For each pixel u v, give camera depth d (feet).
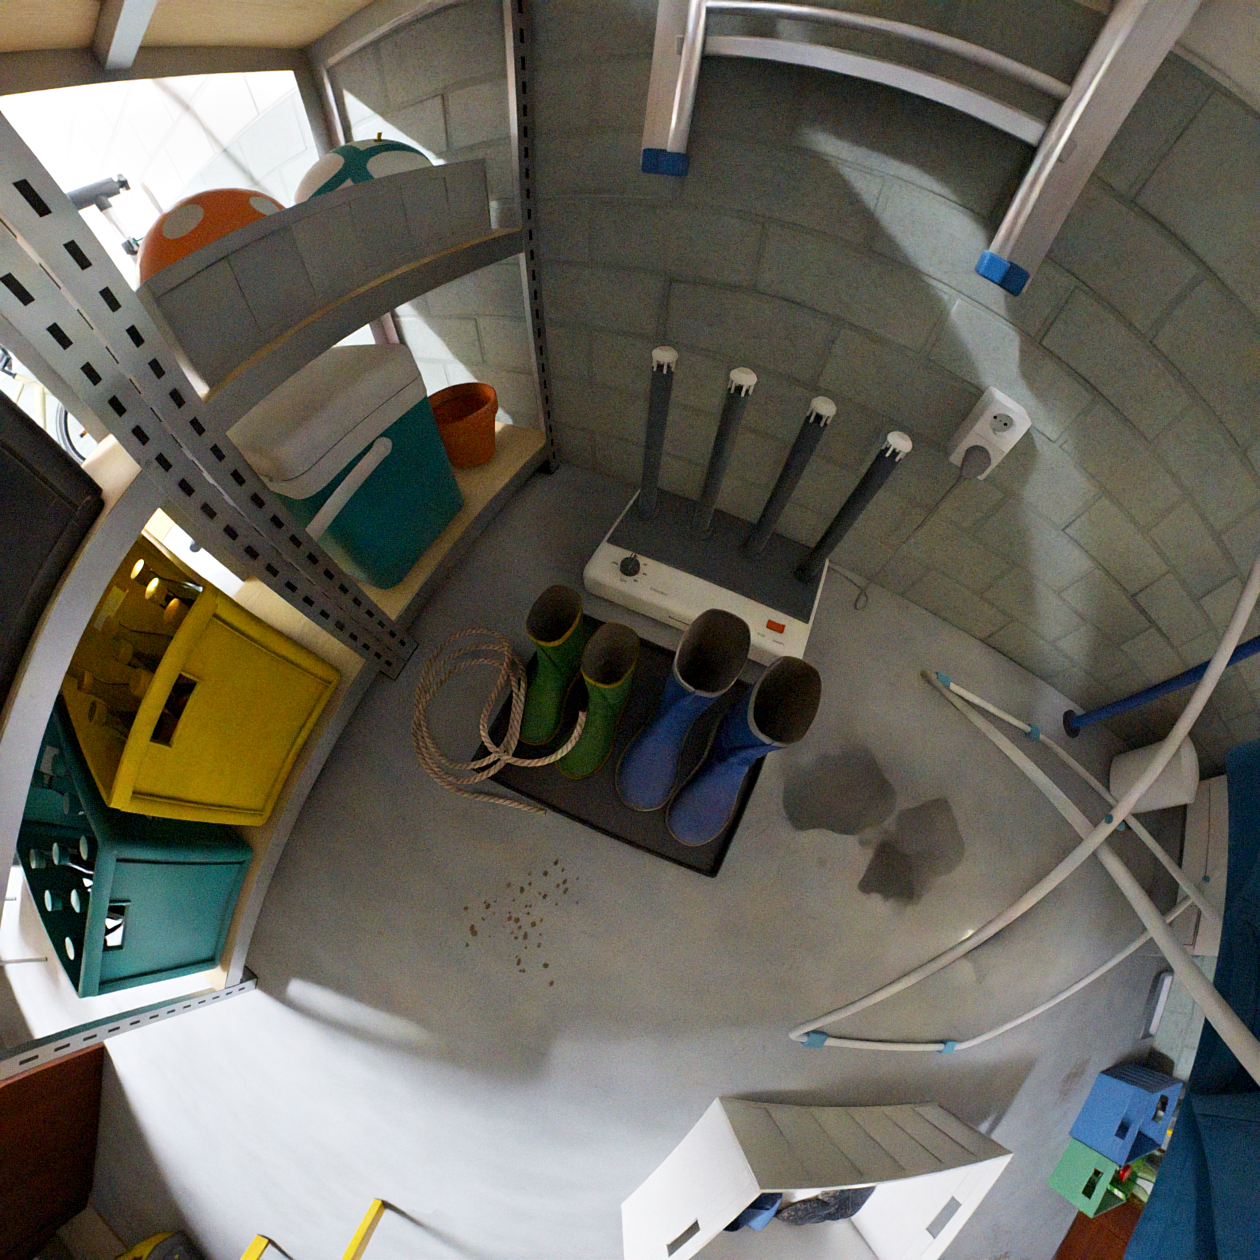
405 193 0.637
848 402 1.621
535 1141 1.205
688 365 1.803
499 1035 1.513
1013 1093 1.094
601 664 1.957
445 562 2.191
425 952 1.659
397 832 1.888
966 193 0.426
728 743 1.743
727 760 1.777
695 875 1.917
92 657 0.958
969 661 2.481
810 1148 0.910
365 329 2.042
